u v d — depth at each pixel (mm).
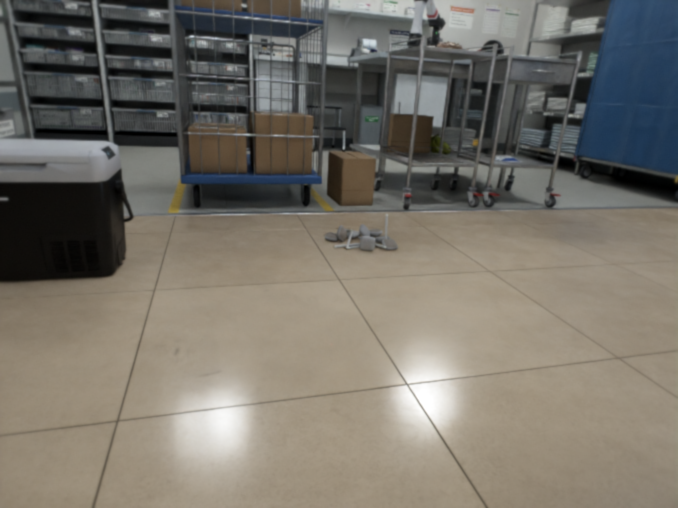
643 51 3298
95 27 3925
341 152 2694
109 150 1463
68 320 1186
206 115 4546
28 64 4073
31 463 744
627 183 3902
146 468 747
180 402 906
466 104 2935
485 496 732
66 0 4144
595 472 794
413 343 1173
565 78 2567
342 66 4580
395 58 2790
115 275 1474
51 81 4124
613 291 1583
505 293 1513
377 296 1434
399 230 2150
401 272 1640
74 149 1319
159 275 1494
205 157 2242
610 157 3635
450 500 721
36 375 962
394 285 1525
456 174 3096
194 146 2211
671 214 2823
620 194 3382
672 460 831
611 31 3560
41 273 1392
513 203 2868
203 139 2210
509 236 2158
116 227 1493
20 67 3900
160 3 4252
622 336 1273
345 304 1367
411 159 2485
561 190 3402
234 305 1320
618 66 3504
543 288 1573
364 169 2504
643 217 2700
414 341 1183
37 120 4145
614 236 2263
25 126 3057
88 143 1464
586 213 2716
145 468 747
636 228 2441
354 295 1431
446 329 1255
